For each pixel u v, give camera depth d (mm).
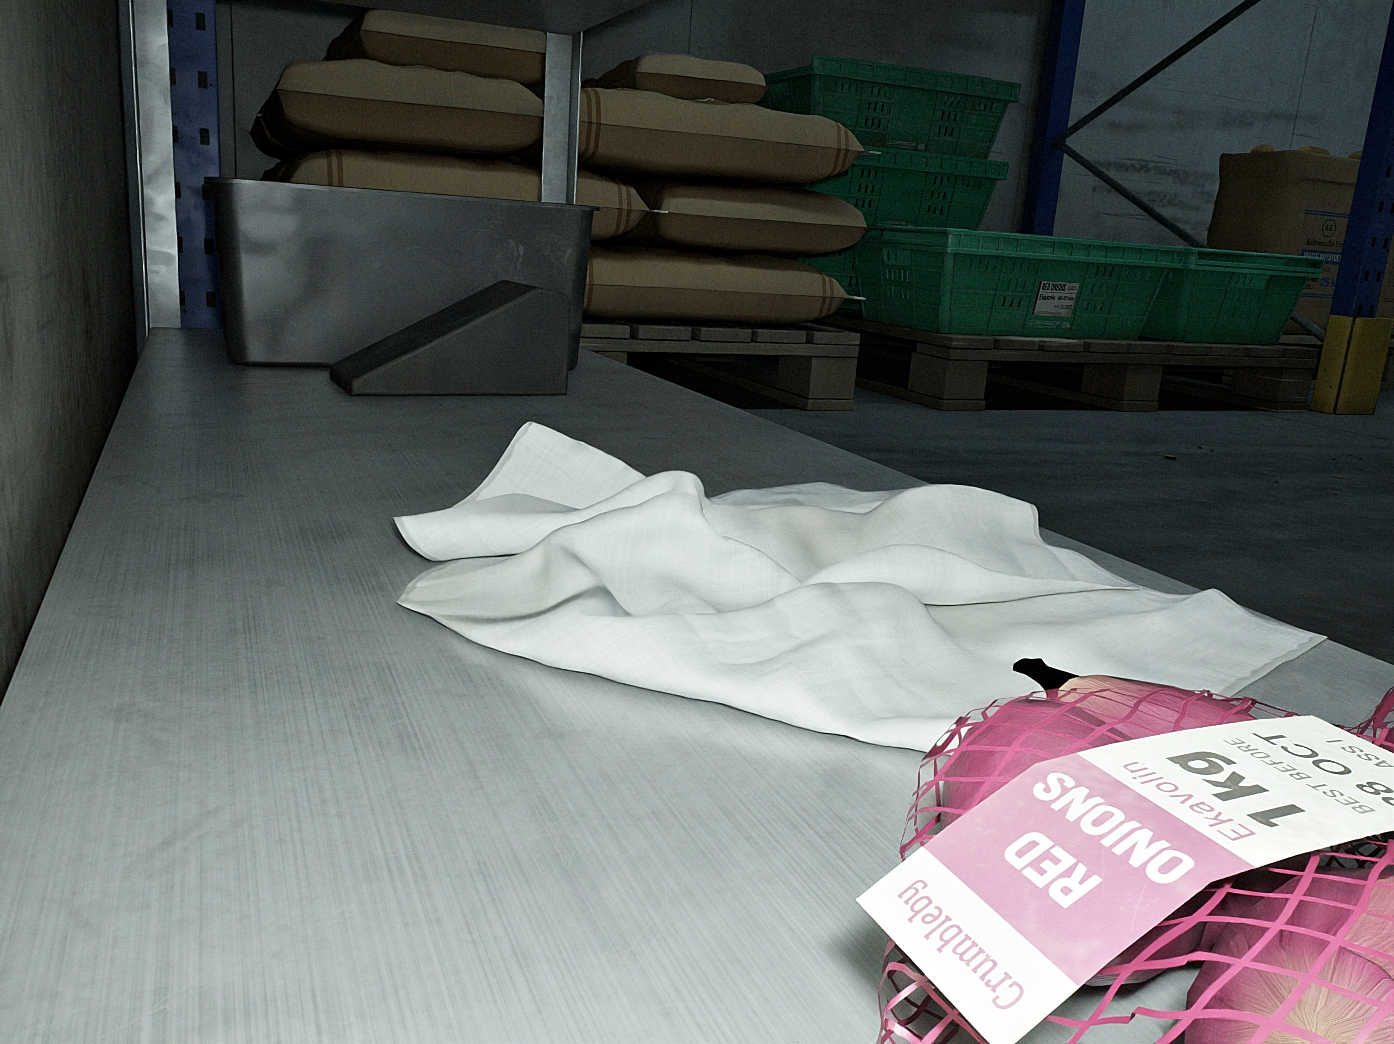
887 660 375
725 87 1940
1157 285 2380
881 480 703
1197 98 3753
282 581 437
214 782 282
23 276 501
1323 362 2584
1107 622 429
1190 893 151
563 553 432
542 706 340
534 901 242
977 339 2173
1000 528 535
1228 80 3784
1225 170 3096
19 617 455
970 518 521
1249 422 2335
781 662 355
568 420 840
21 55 519
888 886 175
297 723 318
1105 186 3699
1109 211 3730
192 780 283
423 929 230
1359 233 2530
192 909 231
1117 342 2312
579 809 282
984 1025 148
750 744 325
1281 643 442
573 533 443
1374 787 179
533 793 288
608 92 1809
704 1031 206
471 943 227
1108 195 3713
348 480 607
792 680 340
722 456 744
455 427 781
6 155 469
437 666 365
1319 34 3886
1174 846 160
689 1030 206
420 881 247
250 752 299
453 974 217
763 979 222
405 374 893
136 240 1343
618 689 357
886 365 2957
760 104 2906
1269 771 182
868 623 379
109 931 223
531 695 348
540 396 946
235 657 361
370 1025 202
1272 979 159
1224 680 398
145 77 1192
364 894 241
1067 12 3375
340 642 379
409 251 1020
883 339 3325
